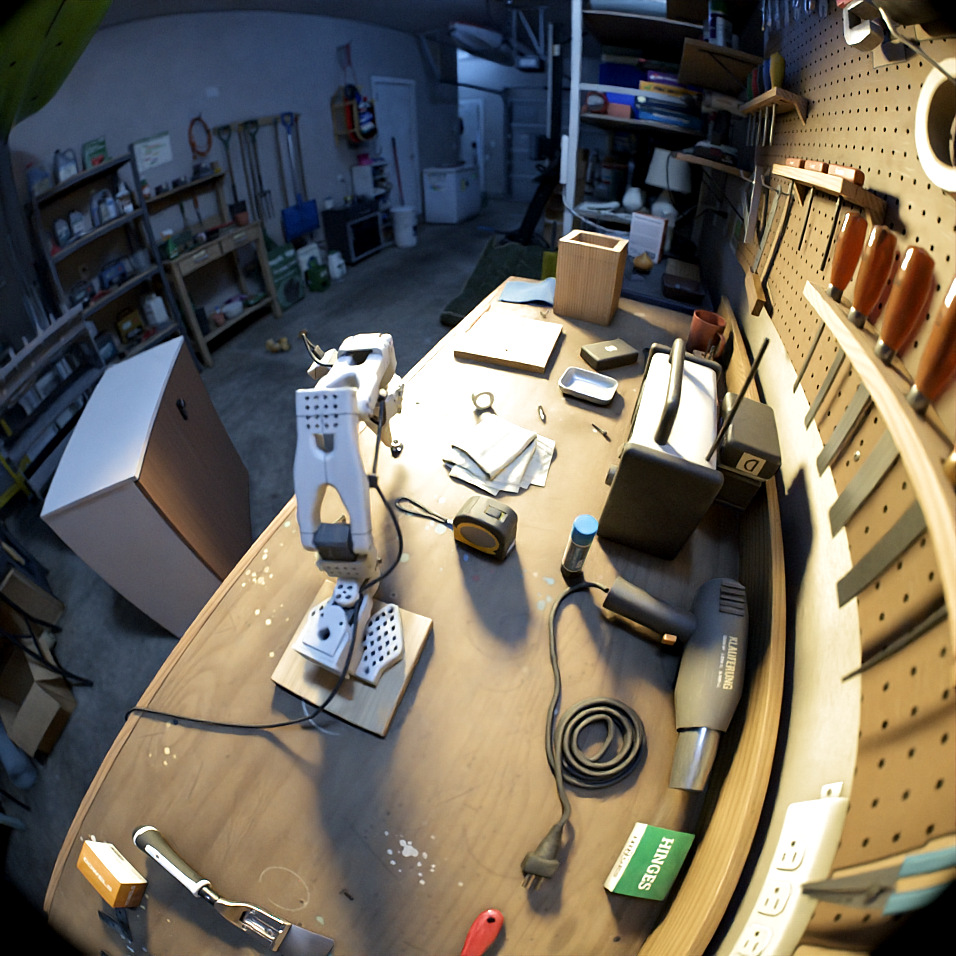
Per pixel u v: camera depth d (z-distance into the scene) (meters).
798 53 0.250
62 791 0.491
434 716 0.337
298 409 0.307
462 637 0.400
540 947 0.148
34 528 1.434
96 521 0.718
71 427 1.321
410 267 3.856
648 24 0.912
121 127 1.319
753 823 0.168
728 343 0.770
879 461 0.171
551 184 2.599
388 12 2.412
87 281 1.684
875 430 0.214
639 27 0.977
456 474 0.561
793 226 0.418
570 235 0.848
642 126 1.359
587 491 0.543
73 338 1.073
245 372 2.501
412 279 3.584
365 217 3.823
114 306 1.980
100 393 0.993
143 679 1.013
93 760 0.683
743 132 0.820
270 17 1.715
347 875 0.206
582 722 0.319
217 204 2.484
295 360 2.571
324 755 0.299
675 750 0.273
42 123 0.689
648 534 0.441
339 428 0.309
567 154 1.411
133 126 1.405
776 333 0.580
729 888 0.126
